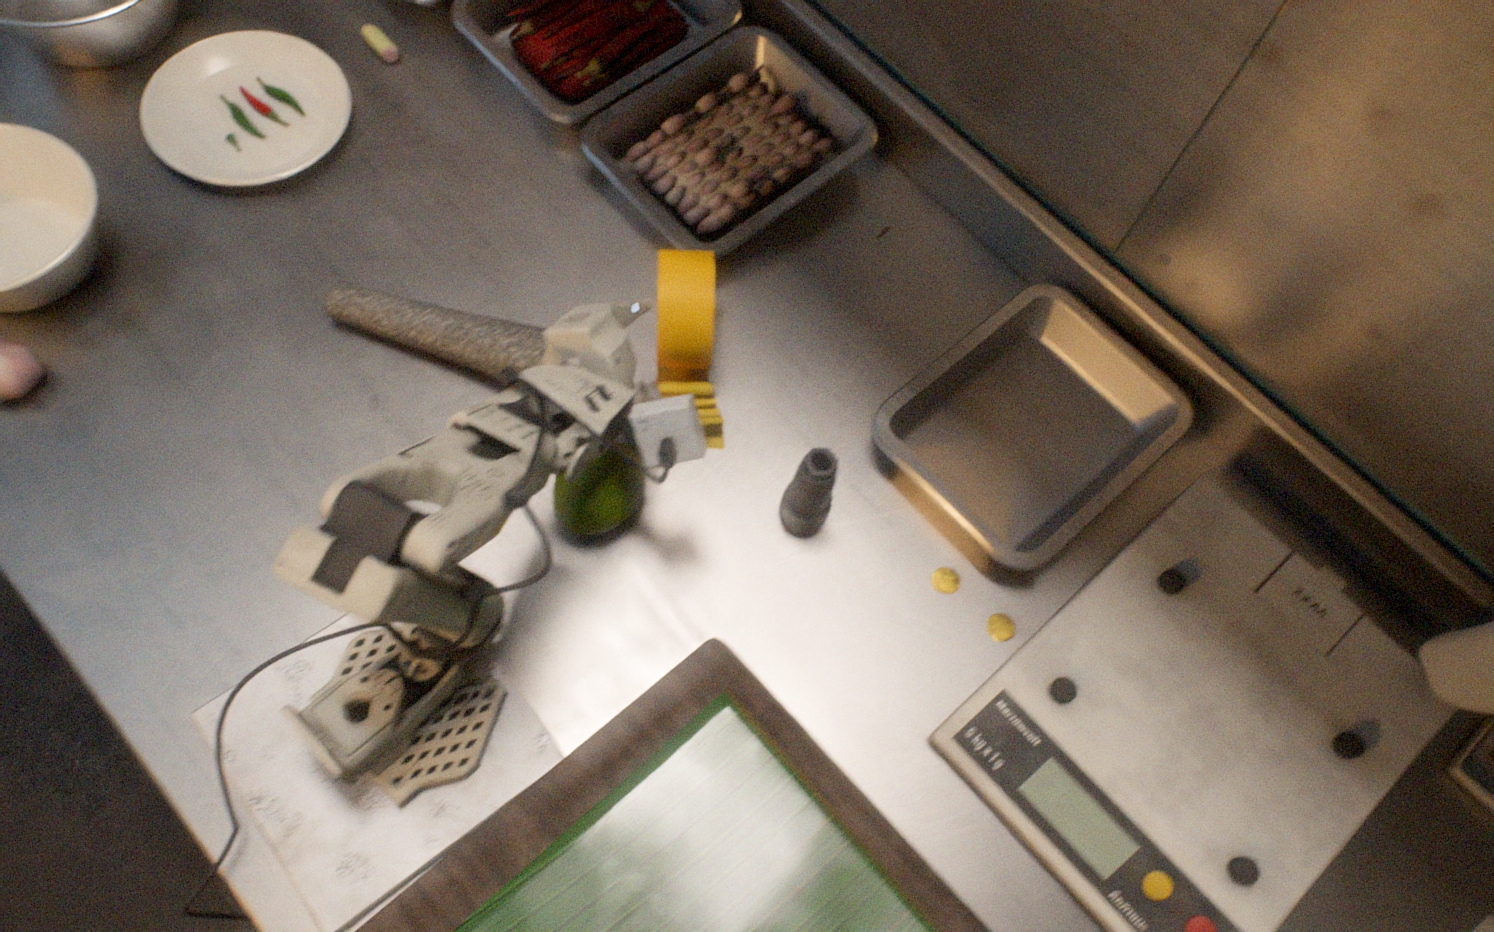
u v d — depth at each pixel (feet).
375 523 1.542
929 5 2.609
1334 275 2.221
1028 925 2.202
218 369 2.538
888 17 2.740
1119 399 2.681
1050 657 2.294
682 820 2.127
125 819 4.608
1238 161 2.226
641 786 2.146
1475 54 1.785
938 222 2.893
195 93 2.830
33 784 4.636
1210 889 2.139
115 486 2.404
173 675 2.253
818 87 2.875
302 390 2.535
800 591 2.442
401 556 1.576
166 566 2.343
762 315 2.729
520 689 2.300
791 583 2.447
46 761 4.675
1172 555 2.415
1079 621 2.333
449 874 2.055
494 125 2.891
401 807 2.152
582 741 2.268
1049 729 2.239
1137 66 2.270
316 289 2.645
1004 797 2.233
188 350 2.551
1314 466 2.480
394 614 1.564
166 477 2.422
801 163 2.833
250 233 2.692
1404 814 2.361
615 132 2.801
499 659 2.322
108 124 2.783
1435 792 2.387
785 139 2.851
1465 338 2.093
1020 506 2.561
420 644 2.060
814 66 2.965
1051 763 2.224
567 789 2.134
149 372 2.520
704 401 2.548
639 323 2.688
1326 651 2.355
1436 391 2.211
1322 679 2.329
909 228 2.877
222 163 2.751
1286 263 2.290
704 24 3.056
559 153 2.874
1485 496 2.280
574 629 2.362
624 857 2.092
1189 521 2.452
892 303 2.777
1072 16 2.317
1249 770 2.236
